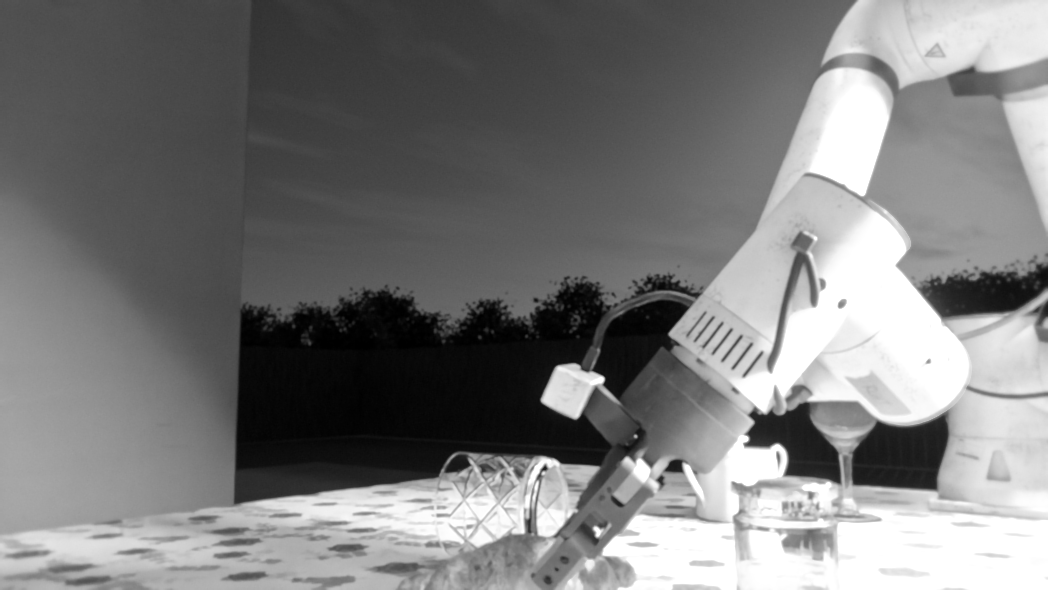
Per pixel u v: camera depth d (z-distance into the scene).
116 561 0.653
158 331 3.149
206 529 0.797
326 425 16.528
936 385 0.519
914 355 0.501
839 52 0.751
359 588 0.561
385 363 16.832
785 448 11.046
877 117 0.706
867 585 0.560
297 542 0.727
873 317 0.477
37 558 0.666
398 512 0.896
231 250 3.426
